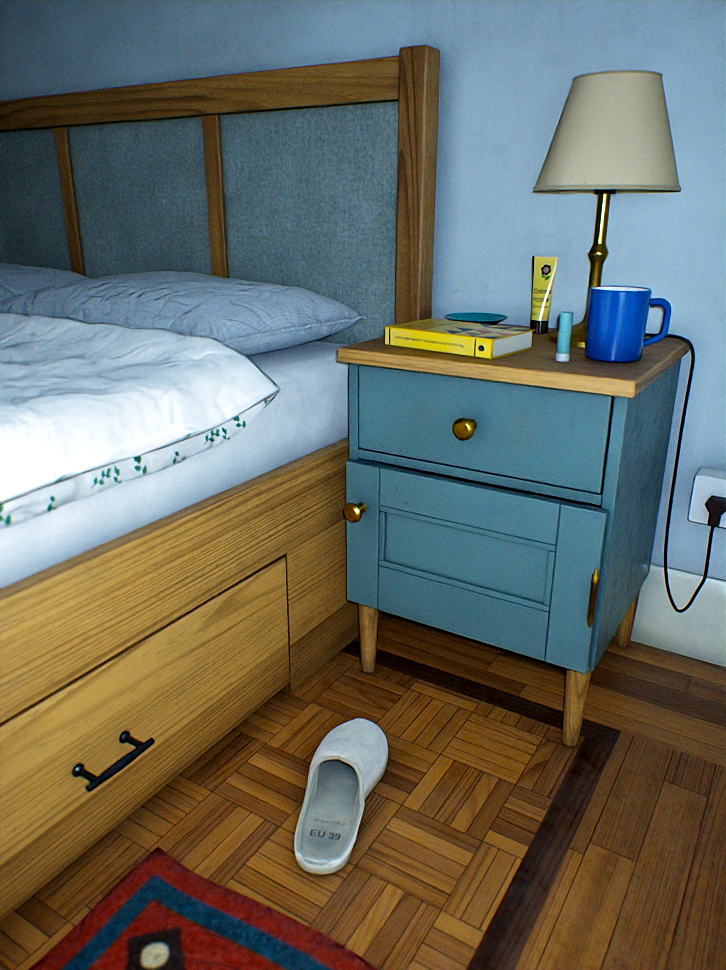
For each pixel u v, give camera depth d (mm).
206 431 939
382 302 1456
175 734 1023
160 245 1717
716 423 1252
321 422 1274
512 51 1250
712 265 1187
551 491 1023
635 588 1261
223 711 1108
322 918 862
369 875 918
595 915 868
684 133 1154
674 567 1361
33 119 1799
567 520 1003
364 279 1462
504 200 1329
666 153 1031
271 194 1518
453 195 1376
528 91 1255
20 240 1972
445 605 1151
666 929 851
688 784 1068
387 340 1140
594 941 836
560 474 1005
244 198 1556
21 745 807
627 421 952
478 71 1288
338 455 1246
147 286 1278
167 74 1634
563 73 1219
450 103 1330
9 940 833
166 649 976
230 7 1505
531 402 997
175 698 1009
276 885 903
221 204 1582
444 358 1040
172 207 1665
